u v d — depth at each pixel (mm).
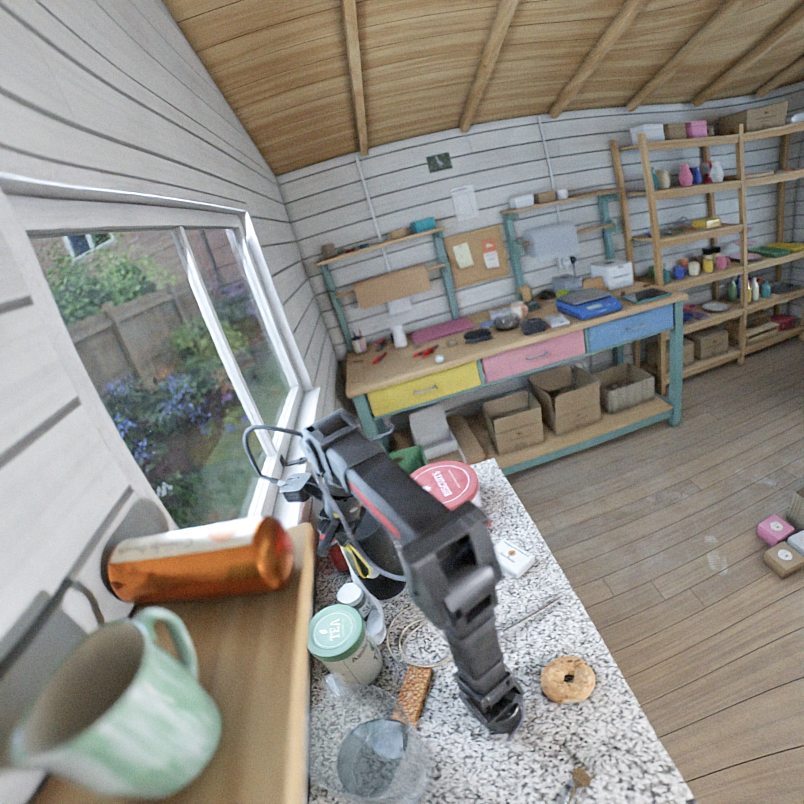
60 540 286
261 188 1678
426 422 2517
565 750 463
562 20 1297
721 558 1470
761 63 1871
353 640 609
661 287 2202
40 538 265
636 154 2335
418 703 587
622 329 2062
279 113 1573
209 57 1074
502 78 1715
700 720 979
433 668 655
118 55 555
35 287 323
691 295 2816
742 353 2694
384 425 2919
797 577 1243
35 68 368
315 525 1087
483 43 1400
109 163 493
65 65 417
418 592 369
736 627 1186
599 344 2080
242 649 280
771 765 857
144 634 197
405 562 342
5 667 207
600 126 2241
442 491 976
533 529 896
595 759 439
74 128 413
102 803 186
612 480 2153
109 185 489
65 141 393
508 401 2529
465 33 1313
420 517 378
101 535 343
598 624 1435
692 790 854
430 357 2117
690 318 2545
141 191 589
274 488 980
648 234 2449
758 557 1391
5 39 344
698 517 1715
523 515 946
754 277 2554
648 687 1133
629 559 1661
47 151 360
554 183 2377
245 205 1318
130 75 587
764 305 2557
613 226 2400
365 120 1768
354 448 477
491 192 2364
